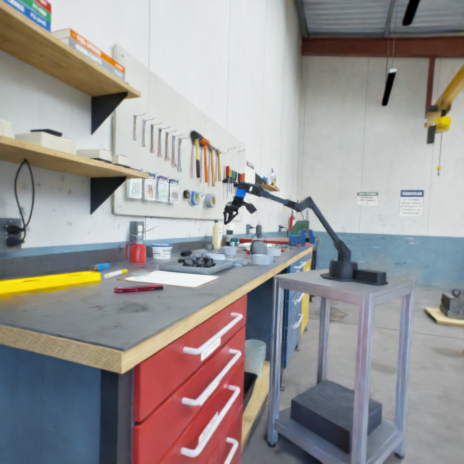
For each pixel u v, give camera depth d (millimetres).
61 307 743
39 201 1187
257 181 3832
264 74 4024
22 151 891
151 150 1776
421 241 6023
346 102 6414
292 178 6319
